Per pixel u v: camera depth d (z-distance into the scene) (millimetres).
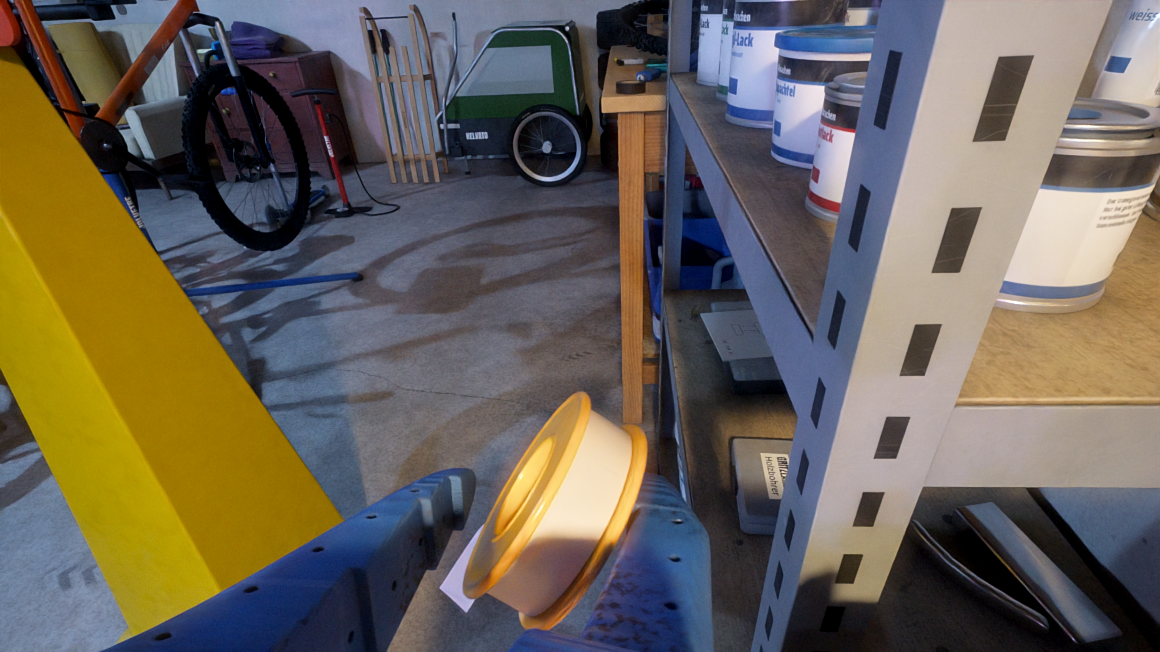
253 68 3550
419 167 4097
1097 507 609
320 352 1992
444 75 3940
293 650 62
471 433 1589
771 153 473
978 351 219
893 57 154
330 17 3780
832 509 221
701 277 1609
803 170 435
